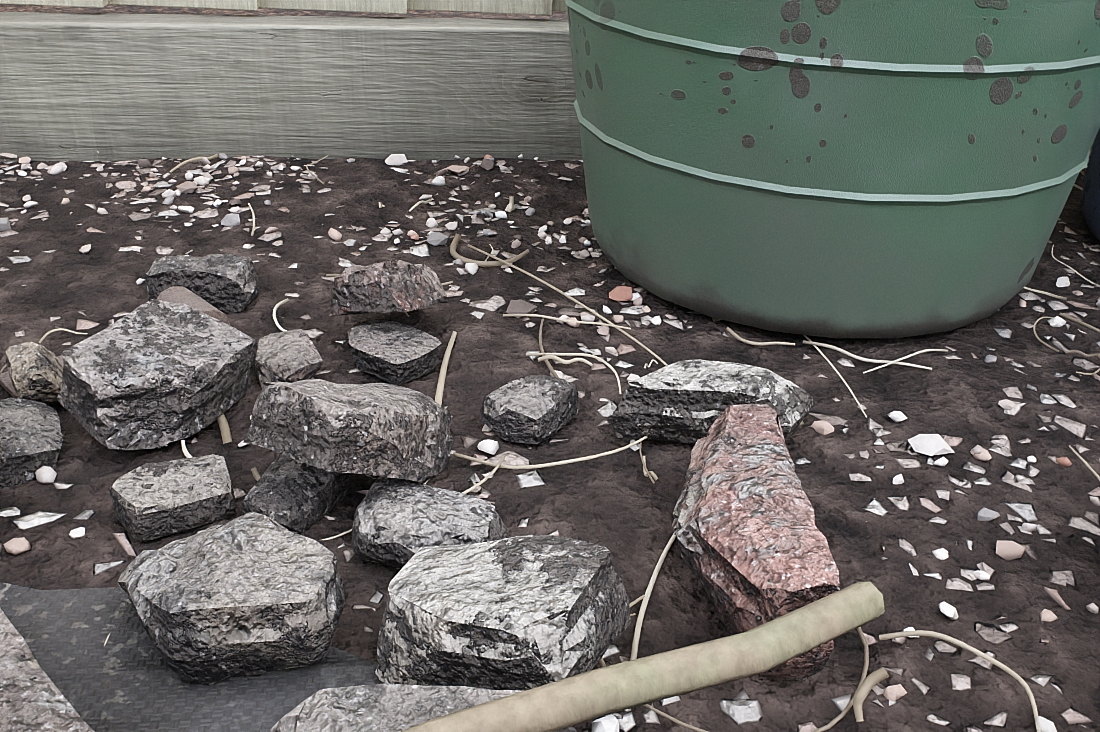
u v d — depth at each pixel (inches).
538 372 19.90
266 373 18.72
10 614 13.51
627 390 17.35
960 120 18.13
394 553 14.37
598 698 10.03
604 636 12.31
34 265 23.22
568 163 30.73
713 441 15.57
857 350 21.01
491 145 30.51
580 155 30.94
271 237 25.04
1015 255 20.79
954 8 16.97
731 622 13.34
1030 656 13.88
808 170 18.82
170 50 28.34
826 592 12.37
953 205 19.16
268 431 15.09
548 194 28.23
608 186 22.04
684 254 20.98
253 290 21.43
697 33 18.39
